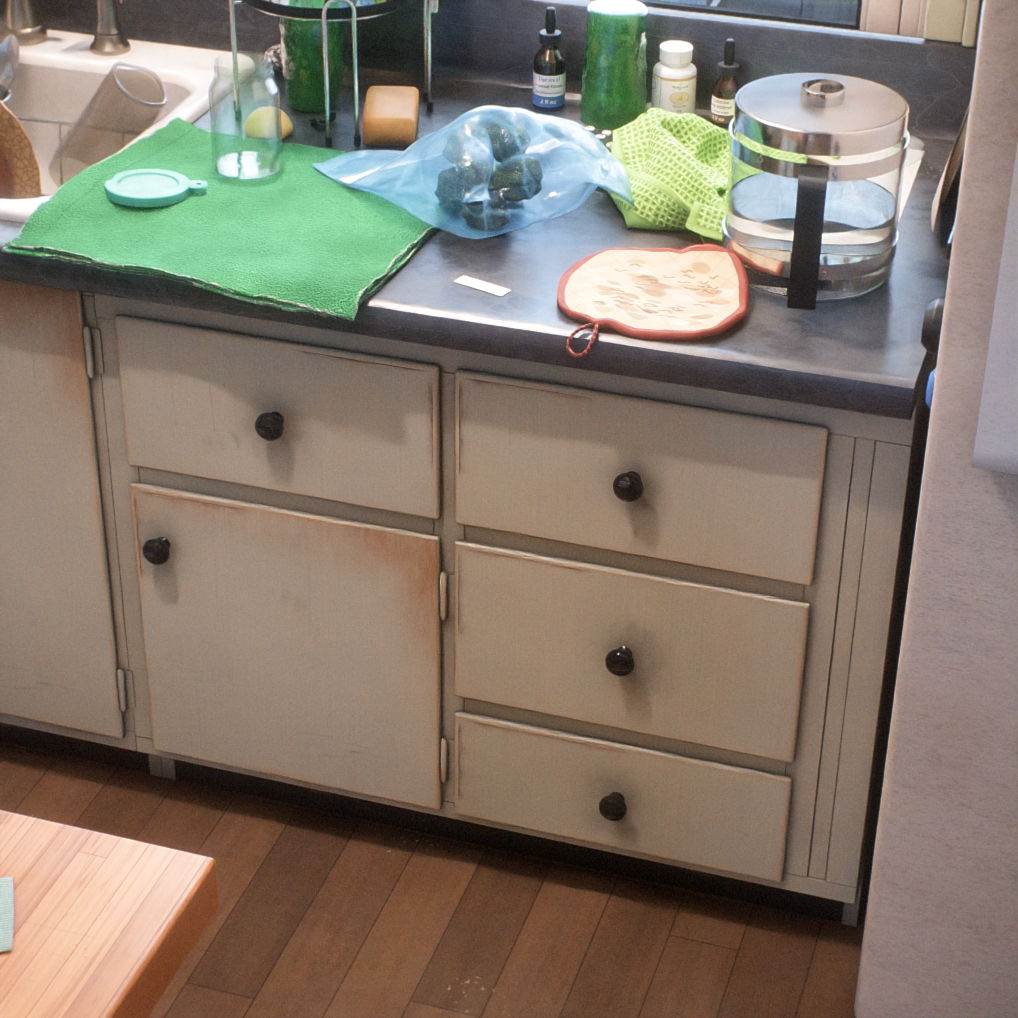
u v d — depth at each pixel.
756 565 2.246
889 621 2.243
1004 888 2.092
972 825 2.067
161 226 2.314
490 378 2.233
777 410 2.161
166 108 2.744
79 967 1.348
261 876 2.596
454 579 2.383
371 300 2.186
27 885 1.413
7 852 1.441
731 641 2.303
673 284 2.218
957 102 2.567
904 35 2.586
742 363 2.086
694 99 2.614
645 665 2.353
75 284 2.277
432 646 2.429
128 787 2.739
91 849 1.445
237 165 2.472
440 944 2.499
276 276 2.206
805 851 2.424
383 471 2.331
